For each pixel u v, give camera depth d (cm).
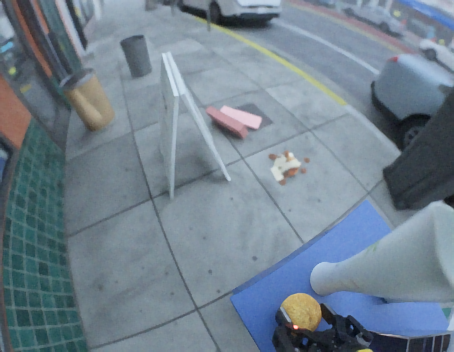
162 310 101.1
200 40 356.7
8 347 30.4
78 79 144.8
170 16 547.7
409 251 10.4
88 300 98.6
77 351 68.6
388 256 12.8
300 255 32.3
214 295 108.2
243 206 144.2
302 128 195.4
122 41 226.1
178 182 155.5
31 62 127.1
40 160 123.0
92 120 177.9
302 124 199.6
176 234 130.8
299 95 233.1
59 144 166.0
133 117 204.6
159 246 125.3
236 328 96.4
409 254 10.3
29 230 85.3
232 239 129.7
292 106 217.8
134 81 255.6
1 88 79.9
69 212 135.7
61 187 145.6
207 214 140.2
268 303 27.7
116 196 146.6
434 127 97.4
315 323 23.0
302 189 152.9
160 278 112.9
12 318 42.4
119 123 199.3
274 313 26.7
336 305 26.7
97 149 176.8
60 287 90.0
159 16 565.1
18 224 77.0
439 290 7.0
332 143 184.2
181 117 202.6
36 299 64.8
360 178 159.6
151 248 124.2
